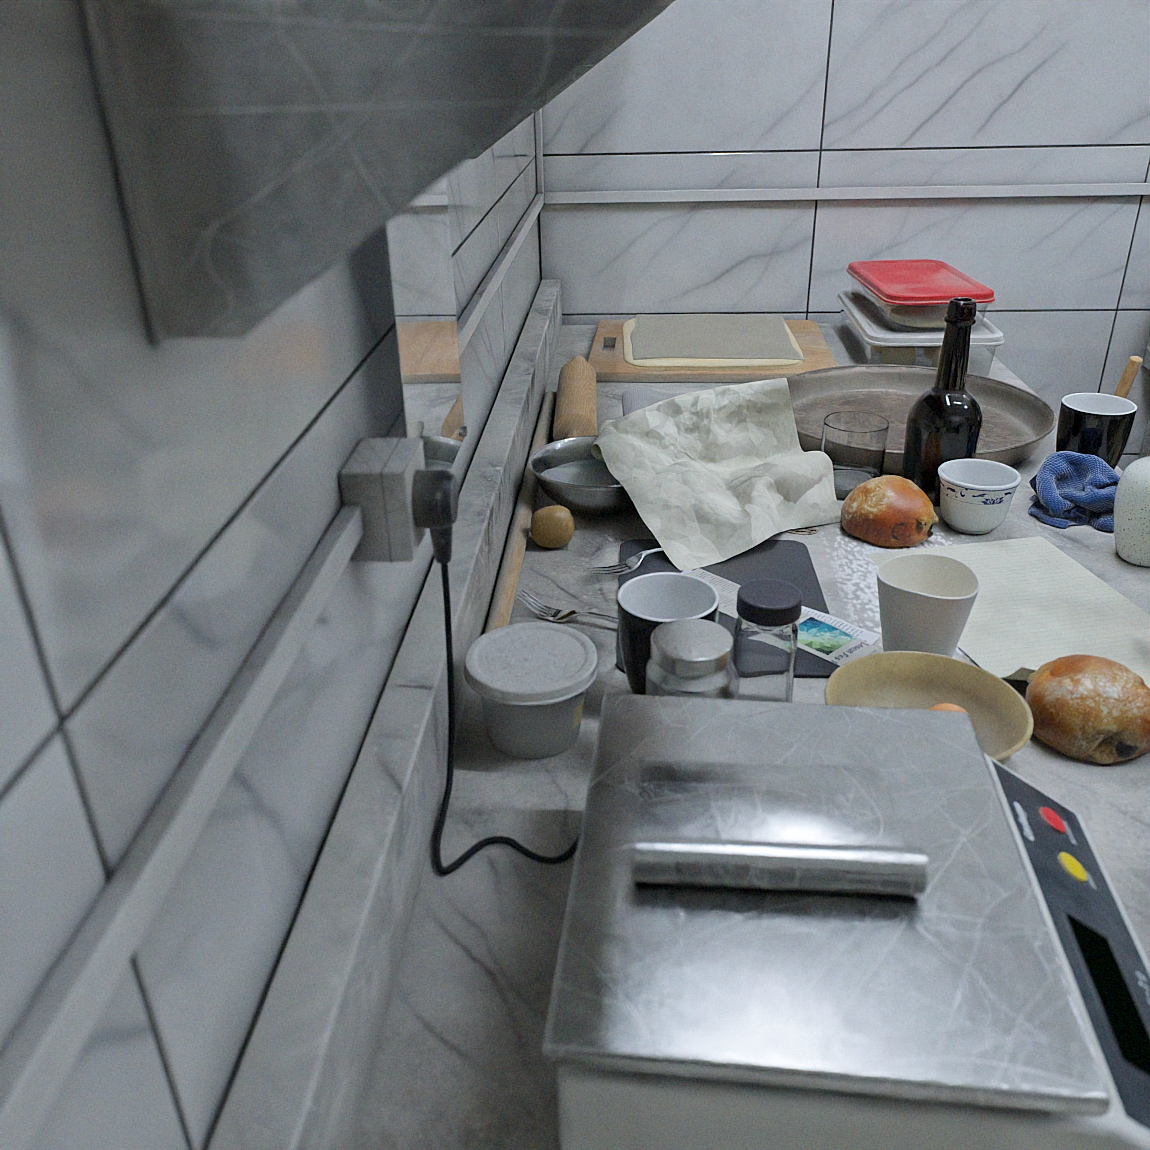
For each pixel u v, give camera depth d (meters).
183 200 0.383
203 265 0.393
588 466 1.299
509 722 0.809
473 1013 0.610
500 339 1.443
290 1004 0.510
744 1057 0.461
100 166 0.358
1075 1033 0.468
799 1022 0.477
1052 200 1.935
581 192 1.962
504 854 0.729
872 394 1.630
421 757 0.706
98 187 0.357
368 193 0.378
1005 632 0.980
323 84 0.362
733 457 1.245
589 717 0.874
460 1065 0.580
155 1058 0.404
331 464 0.635
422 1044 0.592
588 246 2.019
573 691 0.789
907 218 1.963
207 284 0.397
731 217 1.980
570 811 0.768
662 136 1.920
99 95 0.357
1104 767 0.800
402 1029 0.602
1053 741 0.814
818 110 1.885
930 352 1.781
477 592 0.957
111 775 0.368
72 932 0.343
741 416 1.246
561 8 0.347
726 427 1.244
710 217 1.982
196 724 0.440
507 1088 0.566
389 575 0.788
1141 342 2.047
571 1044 0.469
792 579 1.078
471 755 0.831
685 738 0.671
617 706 0.705
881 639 0.975
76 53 0.342
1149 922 0.661
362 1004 0.554
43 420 0.324
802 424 1.512
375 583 0.746
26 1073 0.297
